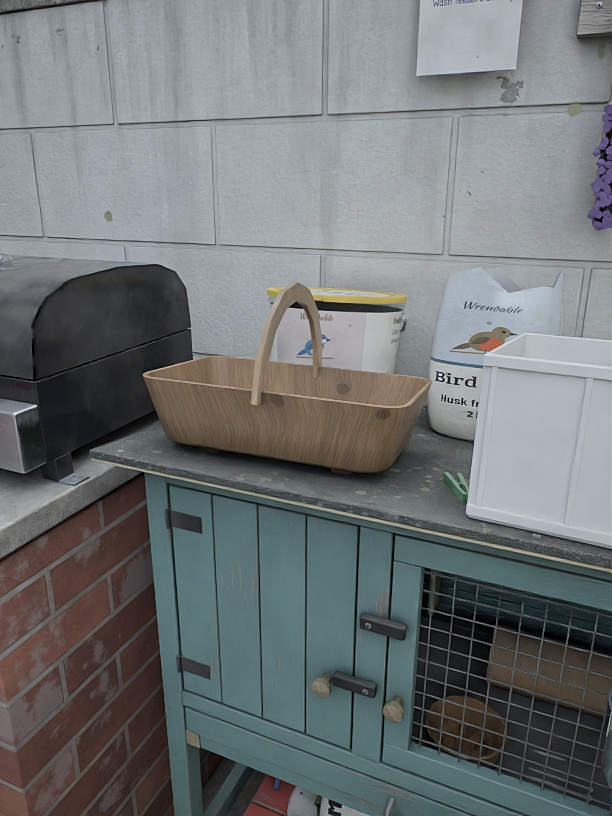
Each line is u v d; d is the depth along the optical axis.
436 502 0.693
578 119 0.944
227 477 0.738
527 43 0.941
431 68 0.973
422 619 1.243
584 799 0.879
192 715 0.977
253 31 1.101
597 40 0.905
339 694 0.843
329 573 0.789
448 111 1.016
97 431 0.947
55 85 1.299
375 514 0.666
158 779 1.209
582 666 0.997
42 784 0.915
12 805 0.905
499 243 1.042
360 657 0.807
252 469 0.770
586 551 0.590
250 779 1.415
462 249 1.068
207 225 1.252
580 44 0.915
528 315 0.867
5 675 0.822
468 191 1.037
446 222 1.068
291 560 0.808
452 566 0.715
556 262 1.018
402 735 0.820
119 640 1.035
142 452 0.813
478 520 0.650
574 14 0.907
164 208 1.281
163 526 0.880
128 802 1.126
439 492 0.724
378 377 0.890
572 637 1.134
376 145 1.075
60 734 0.935
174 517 0.867
